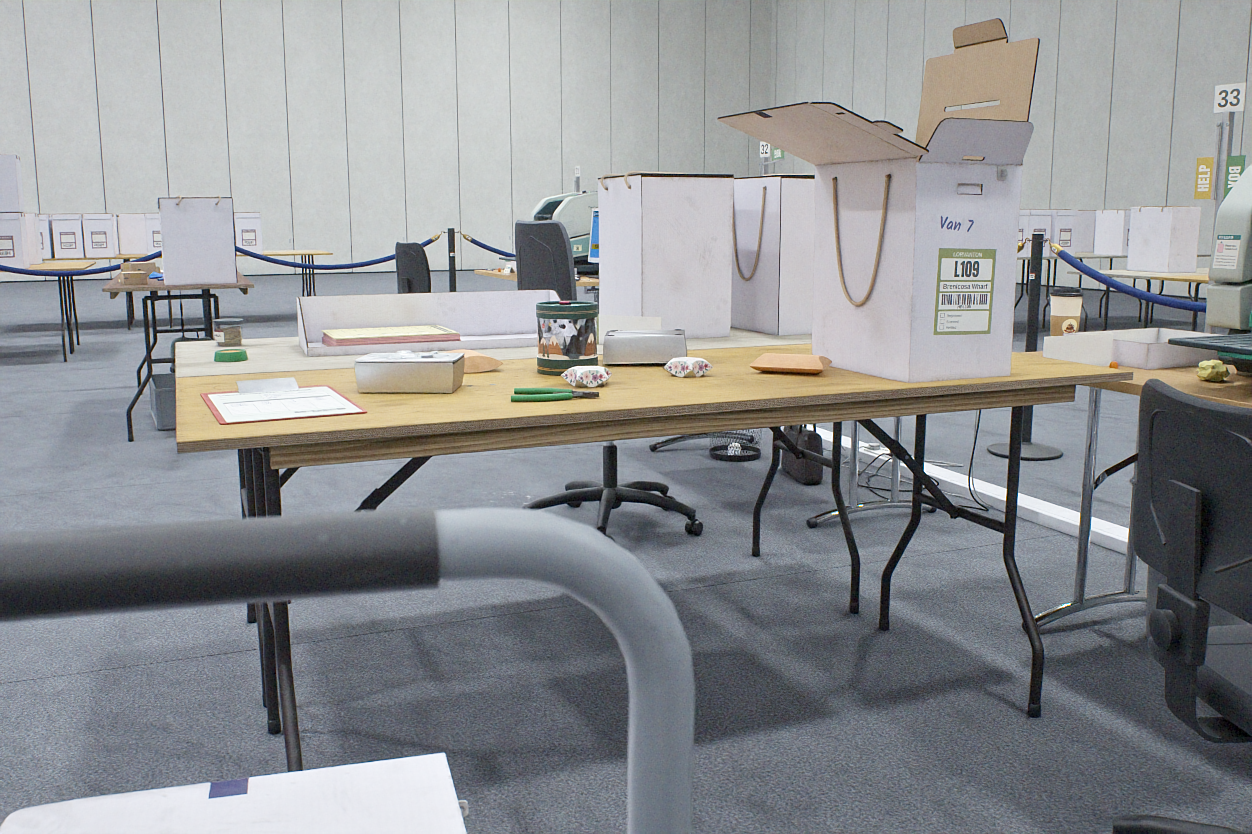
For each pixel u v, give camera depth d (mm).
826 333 2309
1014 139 2038
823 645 2762
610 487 3789
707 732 2297
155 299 5251
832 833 1913
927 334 2066
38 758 2175
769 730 2304
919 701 2437
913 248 2023
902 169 2032
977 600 3078
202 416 1743
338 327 2758
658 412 1825
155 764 2156
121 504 4140
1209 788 2045
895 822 1946
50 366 8075
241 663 2655
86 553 368
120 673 2592
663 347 2296
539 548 406
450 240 7842
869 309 2161
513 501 4179
